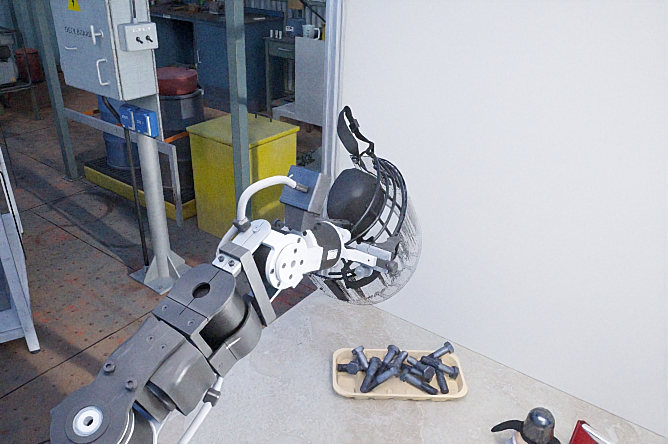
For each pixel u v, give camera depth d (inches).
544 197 37.44
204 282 18.98
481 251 42.11
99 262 114.53
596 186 35.06
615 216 35.03
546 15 33.02
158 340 17.31
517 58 35.03
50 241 121.40
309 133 196.24
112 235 124.99
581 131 34.34
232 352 19.36
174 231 127.80
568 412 40.49
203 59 210.91
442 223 43.32
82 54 82.90
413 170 43.09
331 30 41.70
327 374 43.14
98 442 15.44
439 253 44.59
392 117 42.41
